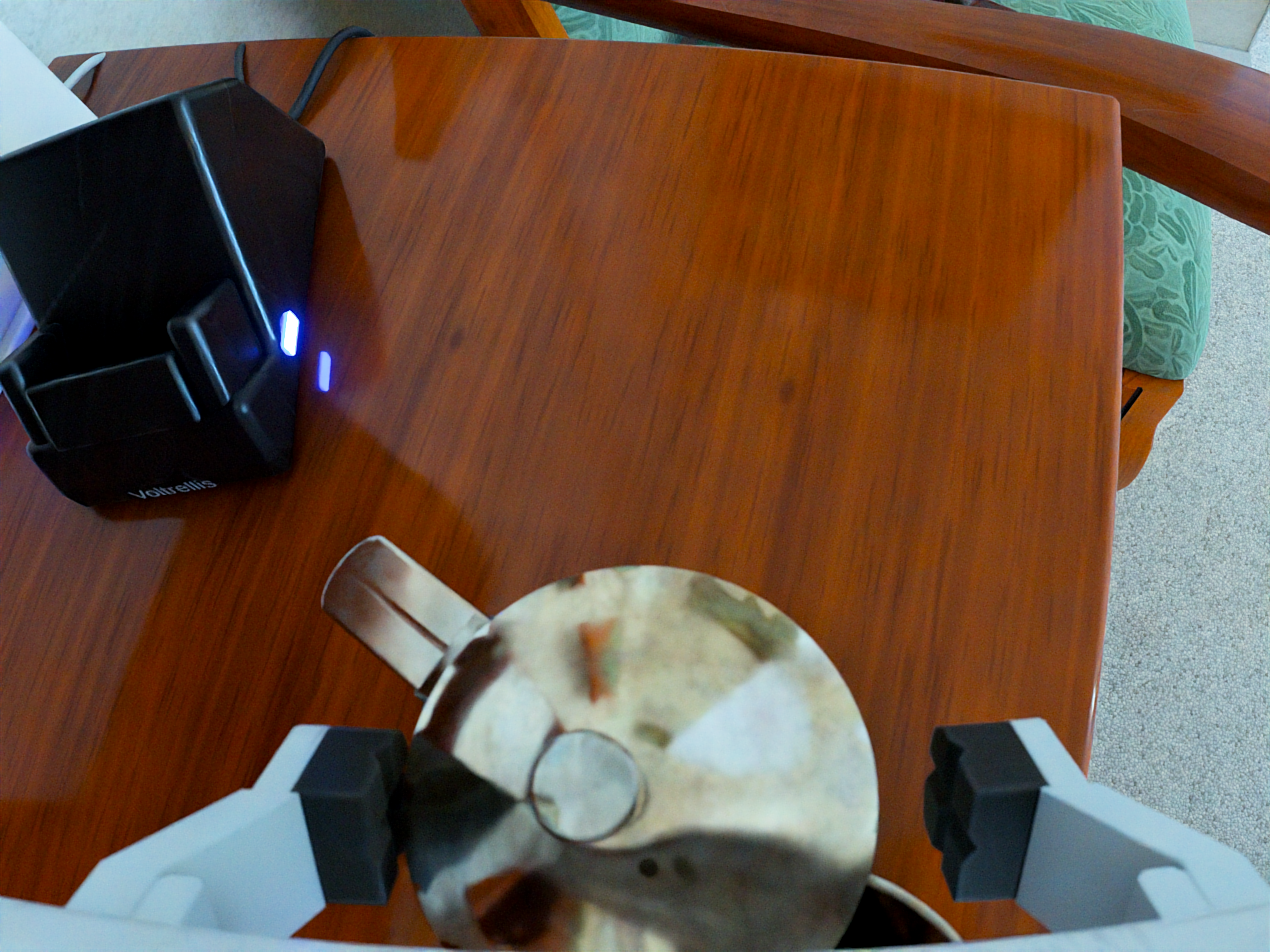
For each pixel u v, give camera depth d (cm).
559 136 28.3
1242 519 92.4
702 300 25.0
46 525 25.9
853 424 22.8
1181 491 94.9
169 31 47.8
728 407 23.6
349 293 27.2
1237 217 31.4
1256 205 30.2
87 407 22.2
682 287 25.3
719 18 39.0
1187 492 94.8
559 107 28.9
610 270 25.9
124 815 21.8
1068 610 20.1
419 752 11.4
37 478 26.7
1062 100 25.9
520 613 11.9
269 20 56.0
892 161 25.9
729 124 27.4
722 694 10.5
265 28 55.9
